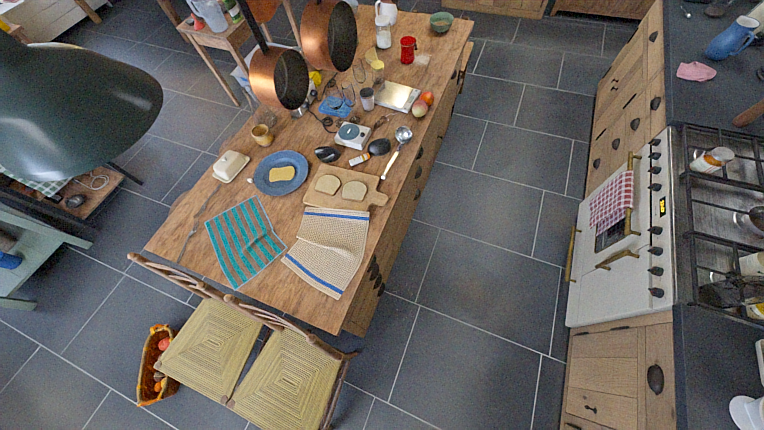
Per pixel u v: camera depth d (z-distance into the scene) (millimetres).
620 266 1371
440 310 1893
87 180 2425
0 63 435
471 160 2435
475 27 3291
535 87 2777
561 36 3099
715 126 1313
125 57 3528
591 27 3130
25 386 1872
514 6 3243
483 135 2551
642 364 1101
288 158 1383
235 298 1047
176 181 2568
